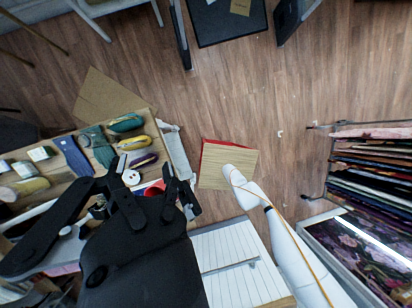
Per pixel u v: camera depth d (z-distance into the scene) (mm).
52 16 846
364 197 948
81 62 954
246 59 1071
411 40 1150
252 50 1053
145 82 1049
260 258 969
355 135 924
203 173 646
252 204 332
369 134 803
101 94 1034
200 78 1084
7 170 416
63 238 54
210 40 997
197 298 52
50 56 918
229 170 548
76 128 1099
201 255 1212
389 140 772
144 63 1005
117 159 114
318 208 1731
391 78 1252
